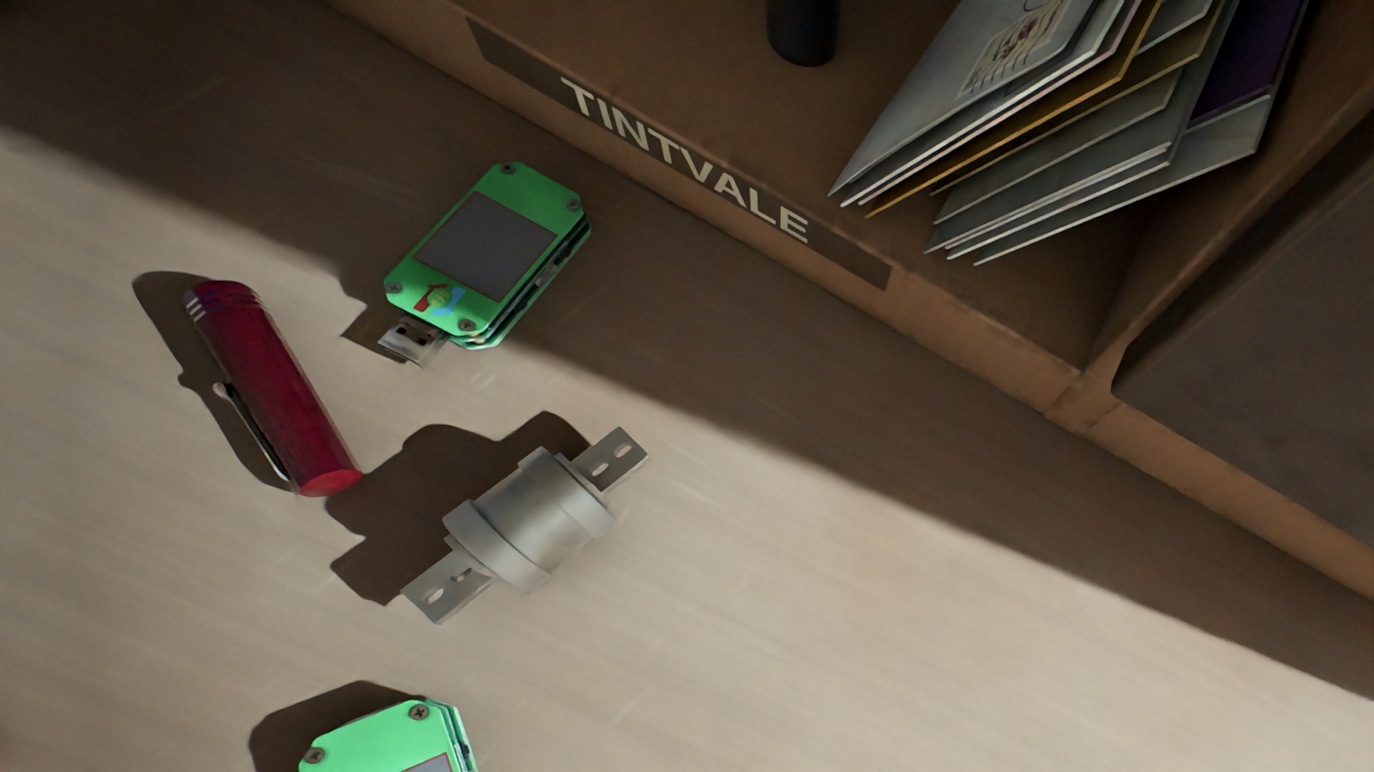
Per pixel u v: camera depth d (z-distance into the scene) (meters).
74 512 0.183
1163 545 0.277
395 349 0.207
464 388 0.218
